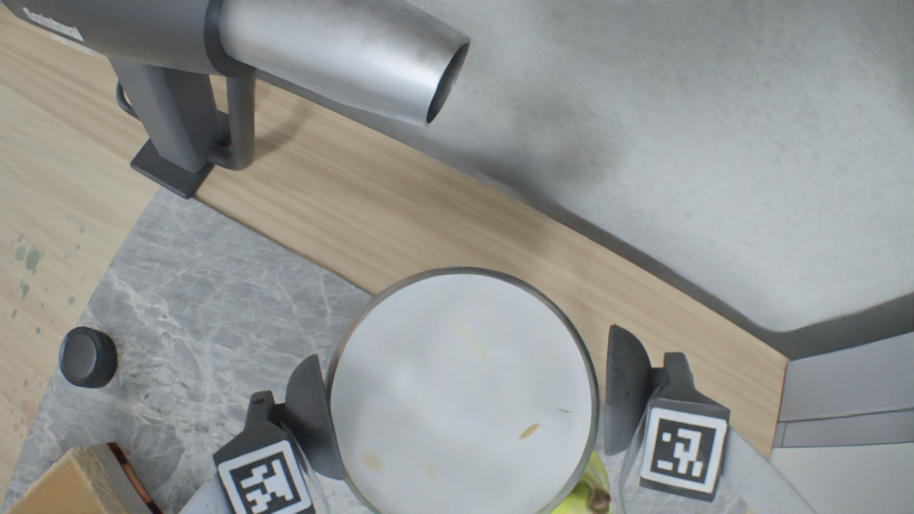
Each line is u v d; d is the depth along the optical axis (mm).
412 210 286
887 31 107
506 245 293
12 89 239
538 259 295
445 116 304
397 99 115
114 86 265
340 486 219
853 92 141
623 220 323
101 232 231
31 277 207
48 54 258
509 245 294
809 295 283
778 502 55
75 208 230
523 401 130
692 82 191
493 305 138
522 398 130
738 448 72
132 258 229
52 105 246
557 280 293
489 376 131
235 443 82
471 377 129
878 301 240
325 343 243
